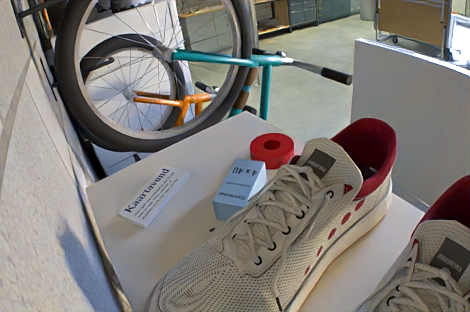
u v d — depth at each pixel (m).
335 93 3.634
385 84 1.092
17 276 0.092
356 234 0.258
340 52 4.958
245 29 0.707
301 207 0.208
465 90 0.789
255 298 0.194
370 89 1.173
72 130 0.956
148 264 0.282
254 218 0.221
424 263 0.146
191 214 0.333
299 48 5.376
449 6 3.352
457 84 0.808
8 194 0.125
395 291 0.146
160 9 1.042
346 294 0.226
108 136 0.628
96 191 0.391
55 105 0.650
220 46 5.786
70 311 0.129
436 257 0.142
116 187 0.392
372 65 1.107
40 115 0.346
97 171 1.437
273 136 0.404
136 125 1.208
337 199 0.214
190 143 0.455
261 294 0.194
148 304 0.207
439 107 0.912
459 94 0.816
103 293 0.228
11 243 0.103
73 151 0.642
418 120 1.020
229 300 0.192
